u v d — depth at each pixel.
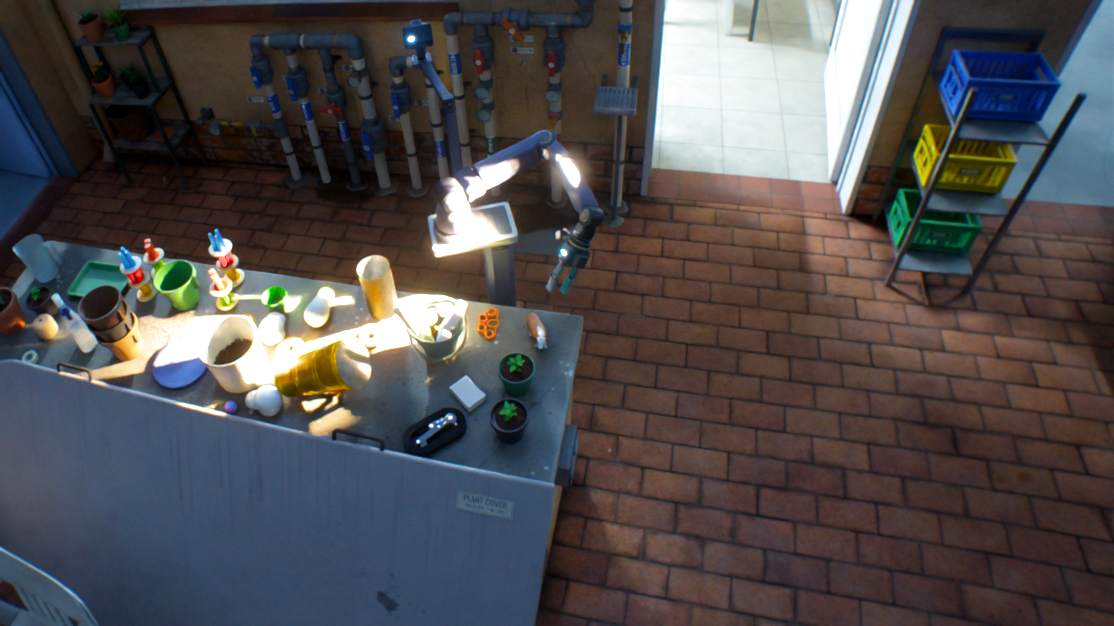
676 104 4.021
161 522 2.280
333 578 2.058
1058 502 2.145
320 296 2.366
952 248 2.783
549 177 3.702
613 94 3.060
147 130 4.249
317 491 2.018
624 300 3.157
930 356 2.624
